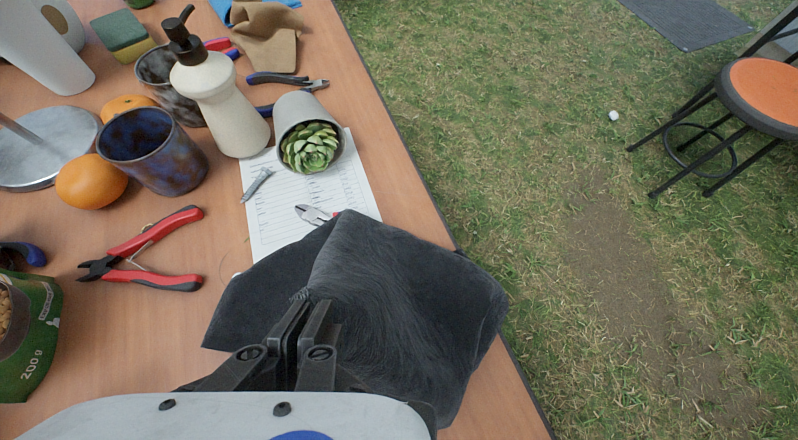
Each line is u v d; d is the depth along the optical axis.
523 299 1.074
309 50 0.540
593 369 0.978
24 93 0.477
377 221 0.357
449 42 1.716
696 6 1.933
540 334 1.022
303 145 0.374
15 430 0.284
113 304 0.337
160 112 0.368
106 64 0.512
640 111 1.506
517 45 1.718
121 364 0.311
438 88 1.542
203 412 0.075
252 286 0.318
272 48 0.501
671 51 1.727
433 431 0.089
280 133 0.356
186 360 0.314
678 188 1.301
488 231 1.190
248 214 0.391
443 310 0.309
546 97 1.535
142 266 0.357
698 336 1.021
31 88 0.482
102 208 0.390
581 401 0.937
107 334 0.323
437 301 0.314
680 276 1.126
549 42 1.719
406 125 1.428
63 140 0.422
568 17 1.853
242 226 0.383
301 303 0.151
